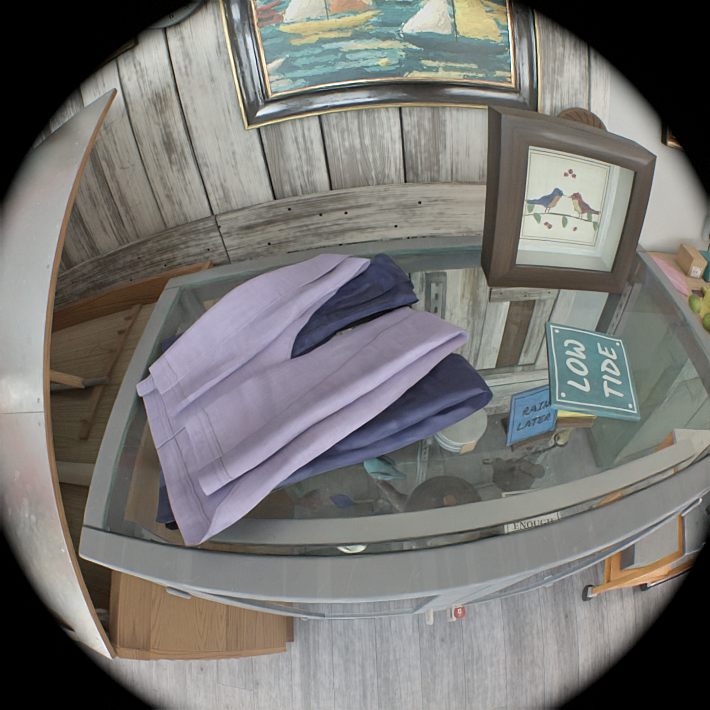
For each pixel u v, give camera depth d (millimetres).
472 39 468
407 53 513
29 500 272
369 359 309
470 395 270
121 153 624
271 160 717
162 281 817
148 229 811
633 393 268
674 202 729
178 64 485
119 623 298
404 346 307
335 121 657
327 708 824
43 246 302
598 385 281
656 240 867
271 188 781
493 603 1036
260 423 294
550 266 365
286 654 989
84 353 782
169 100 551
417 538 247
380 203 793
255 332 352
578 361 302
